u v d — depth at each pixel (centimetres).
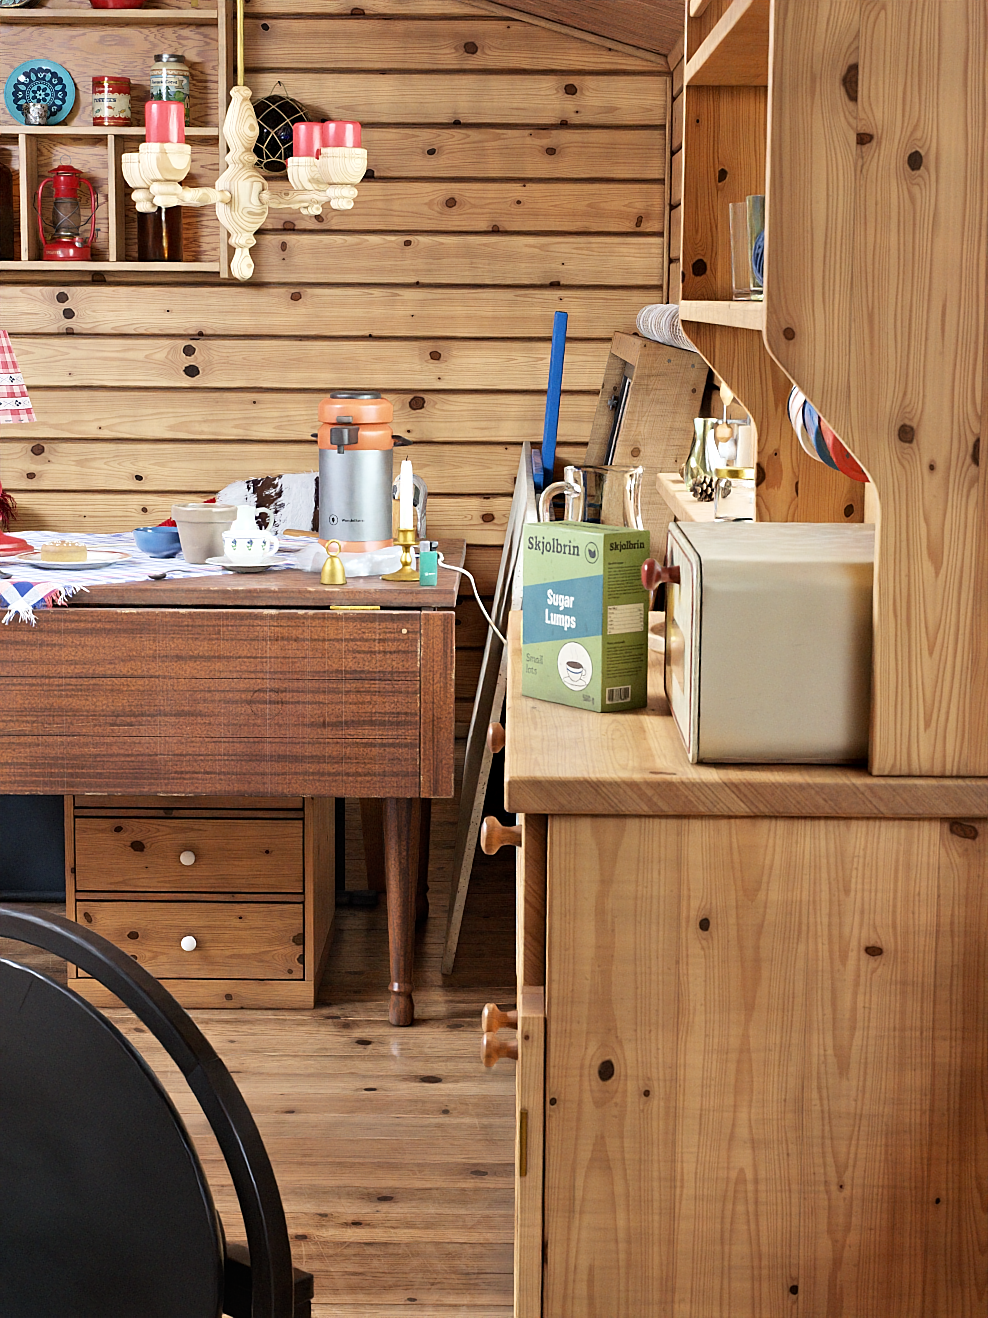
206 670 373.5
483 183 623.8
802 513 254.8
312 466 635.2
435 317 629.0
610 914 172.1
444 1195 317.5
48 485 636.6
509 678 213.7
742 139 249.0
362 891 470.9
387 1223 307.7
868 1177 174.9
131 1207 172.7
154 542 410.9
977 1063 173.5
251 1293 170.8
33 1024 178.6
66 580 381.5
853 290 165.3
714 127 248.9
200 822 394.9
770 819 171.0
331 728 374.8
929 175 164.1
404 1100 355.0
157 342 630.6
